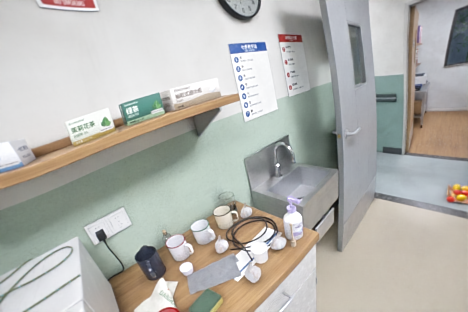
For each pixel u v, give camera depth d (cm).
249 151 121.8
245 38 109.2
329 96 181.4
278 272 67.0
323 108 175.5
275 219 94.4
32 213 57.4
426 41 399.0
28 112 54.1
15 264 56.2
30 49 52.7
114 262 77.1
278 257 73.4
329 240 179.1
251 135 121.3
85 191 68.0
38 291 42.3
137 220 83.0
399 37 231.3
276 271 67.6
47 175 59.2
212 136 103.7
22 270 50.6
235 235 90.1
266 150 129.6
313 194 107.1
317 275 148.8
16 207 54.8
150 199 86.2
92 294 45.0
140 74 76.5
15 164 42.1
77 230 66.9
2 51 49.7
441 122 362.7
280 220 92.9
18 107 52.6
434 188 198.6
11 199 53.9
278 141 136.4
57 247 57.6
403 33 226.7
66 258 51.1
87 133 54.6
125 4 67.4
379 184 234.7
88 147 48.6
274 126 133.8
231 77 106.6
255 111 120.5
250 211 99.0
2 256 54.3
